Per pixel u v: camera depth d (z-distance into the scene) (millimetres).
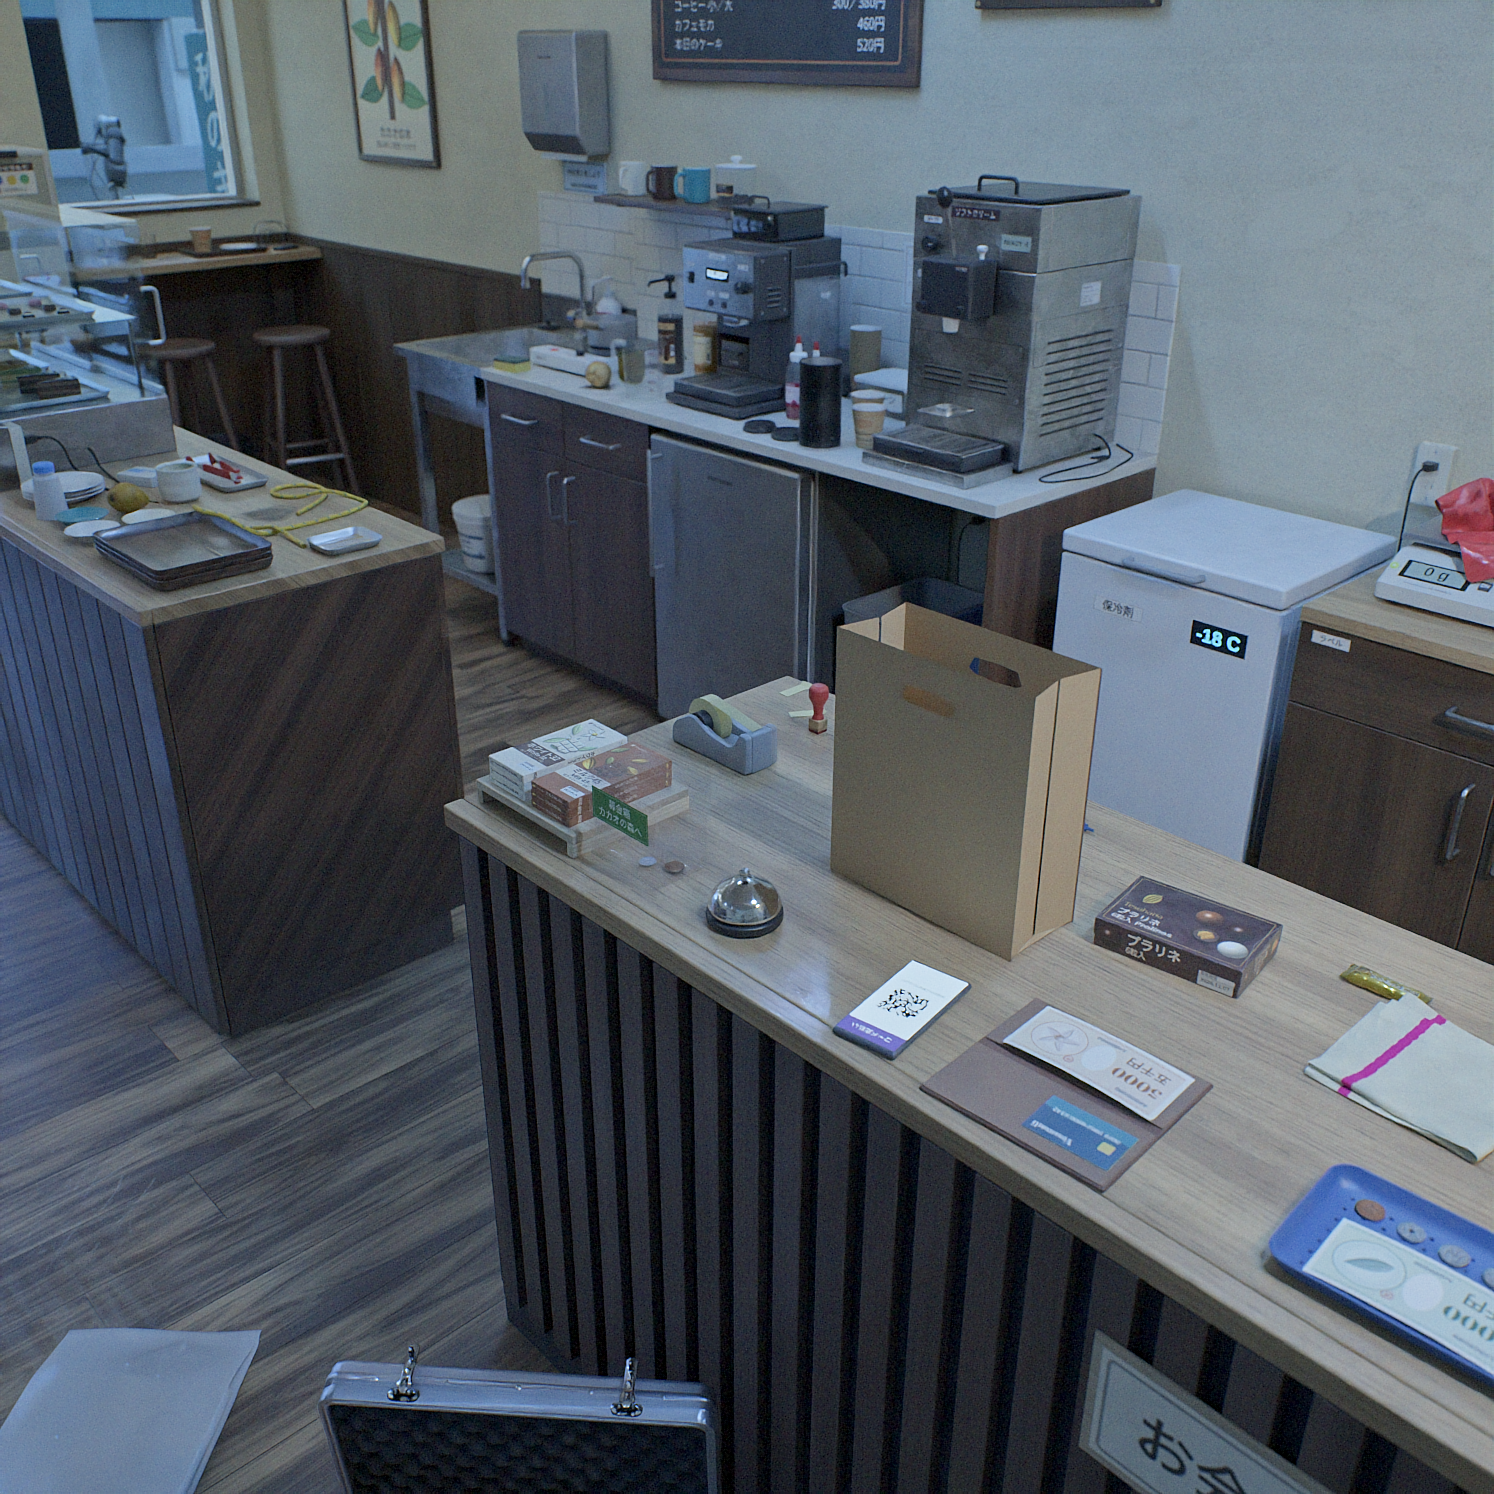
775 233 3741
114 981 3019
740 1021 1476
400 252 5486
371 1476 1719
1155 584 2892
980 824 1483
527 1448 1665
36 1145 2571
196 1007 2883
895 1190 1369
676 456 3710
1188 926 1510
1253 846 2963
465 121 4942
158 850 2757
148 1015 2914
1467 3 2628
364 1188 2476
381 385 5862
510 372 4187
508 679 4445
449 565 4796
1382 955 1523
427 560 2794
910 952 1527
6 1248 2352
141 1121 2629
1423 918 2629
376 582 2733
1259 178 3002
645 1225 1761
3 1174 2506
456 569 4761
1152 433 3349
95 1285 2283
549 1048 1812
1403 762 2568
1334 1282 1113
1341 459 3052
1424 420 2904
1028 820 1452
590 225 4603
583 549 4154
